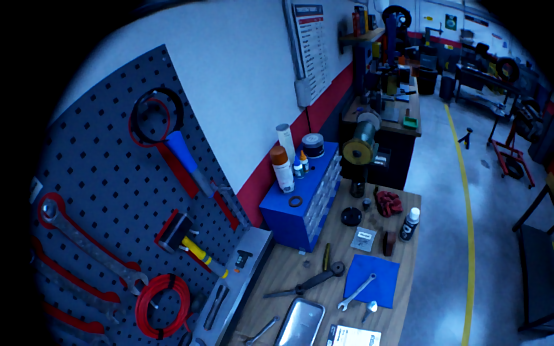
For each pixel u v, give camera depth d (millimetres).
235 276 703
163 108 354
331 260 1002
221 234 678
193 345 568
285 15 621
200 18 330
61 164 176
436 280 1716
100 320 289
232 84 559
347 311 859
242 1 405
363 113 1415
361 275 939
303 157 868
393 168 1920
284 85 827
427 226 2038
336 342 791
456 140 2813
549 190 1141
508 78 2475
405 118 1606
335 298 899
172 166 435
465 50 4013
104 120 235
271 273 1003
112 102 235
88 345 246
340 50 1325
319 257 1019
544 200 1934
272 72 717
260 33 558
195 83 434
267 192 959
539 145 2132
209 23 364
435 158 2601
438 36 4353
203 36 375
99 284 293
